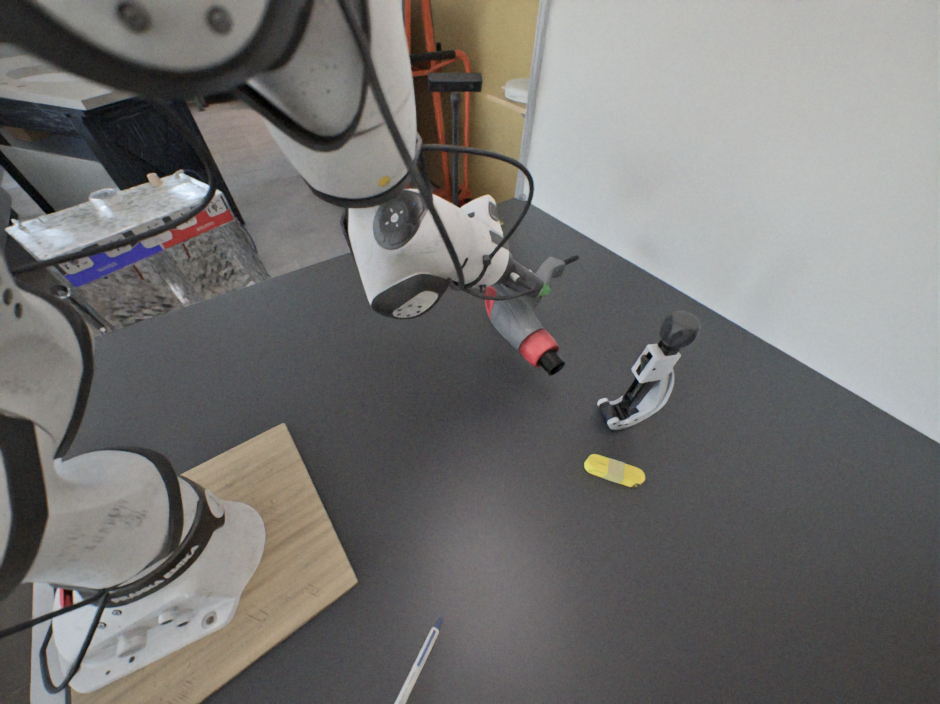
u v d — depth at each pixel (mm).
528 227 1094
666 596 475
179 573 368
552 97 963
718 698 411
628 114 826
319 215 2627
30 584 1096
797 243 684
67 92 1546
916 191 543
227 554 426
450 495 550
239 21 111
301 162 250
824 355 728
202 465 556
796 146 626
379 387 678
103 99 1557
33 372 230
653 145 813
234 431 606
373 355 730
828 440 642
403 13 1600
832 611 471
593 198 999
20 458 221
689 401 686
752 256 753
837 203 617
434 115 2070
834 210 623
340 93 205
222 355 714
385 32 199
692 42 677
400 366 714
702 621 458
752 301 791
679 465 598
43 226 917
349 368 706
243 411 632
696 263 852
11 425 220
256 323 777
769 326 786
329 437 606
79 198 1964
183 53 108
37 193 2011
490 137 2238
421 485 559
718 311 860
